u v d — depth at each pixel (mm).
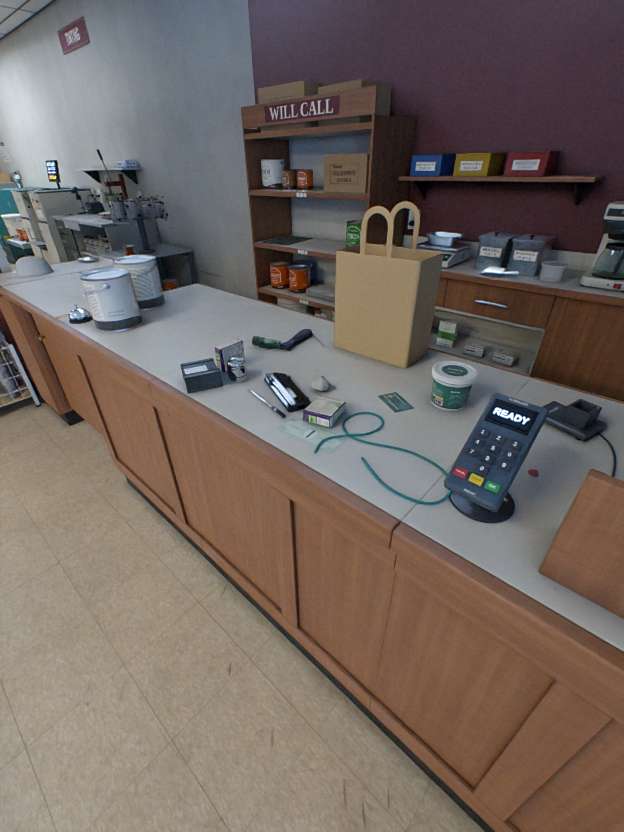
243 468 1013
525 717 669
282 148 2961
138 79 3865
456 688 773
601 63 1732
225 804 1031
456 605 651
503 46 1929
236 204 3664
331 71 2551
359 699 1101
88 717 1201
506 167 1962
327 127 2264
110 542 1759
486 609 561
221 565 1465
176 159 3981
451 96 2162
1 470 2199
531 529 629
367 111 2072
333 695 1235
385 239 2537
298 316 1521
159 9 3313
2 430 2537
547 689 606
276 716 1192
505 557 586
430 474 744
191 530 1544
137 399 1359
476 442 613
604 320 1772
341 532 799
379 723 1143
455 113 2183
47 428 2544
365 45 2349
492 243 2076
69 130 5233
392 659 900
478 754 820
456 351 2450
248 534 1182
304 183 2642
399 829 985
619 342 1769
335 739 1141
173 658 1339
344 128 2198
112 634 1413
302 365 1154
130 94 4047
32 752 1132
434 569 601
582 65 1774
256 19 2754
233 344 1118
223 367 1118
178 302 1714
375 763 1094
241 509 1137
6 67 5722
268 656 1337
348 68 2471
